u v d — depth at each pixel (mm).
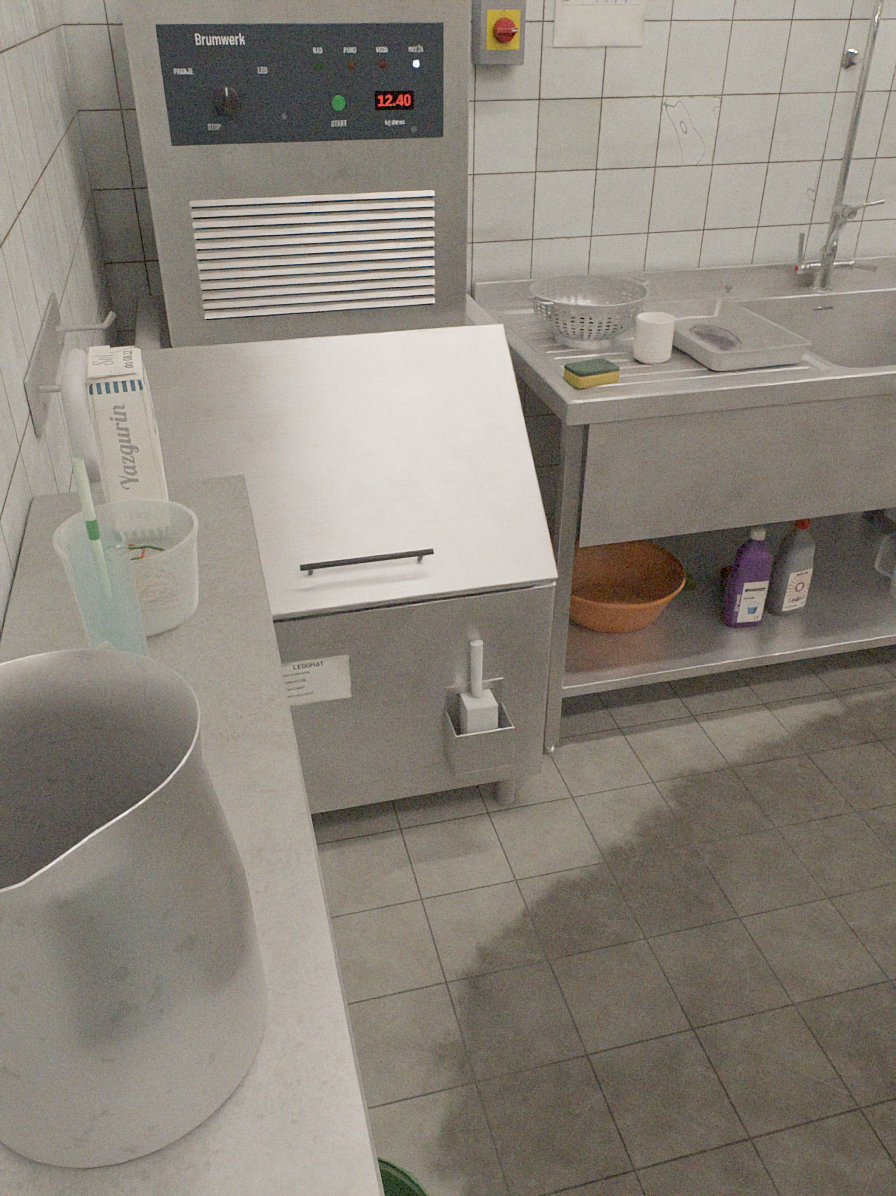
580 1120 1583
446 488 1822
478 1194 1486
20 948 334
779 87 2291
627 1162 1527
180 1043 380
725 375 1977
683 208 2386
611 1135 1563
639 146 2282
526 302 2383
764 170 2387
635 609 2321
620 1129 1571
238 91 1643
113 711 420
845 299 2501
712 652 2351
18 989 342
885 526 2995
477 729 1899
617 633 2419
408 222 1826
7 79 1123
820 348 2553
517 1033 1715
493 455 1857
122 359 797
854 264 2484
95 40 1912
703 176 2357
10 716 406
